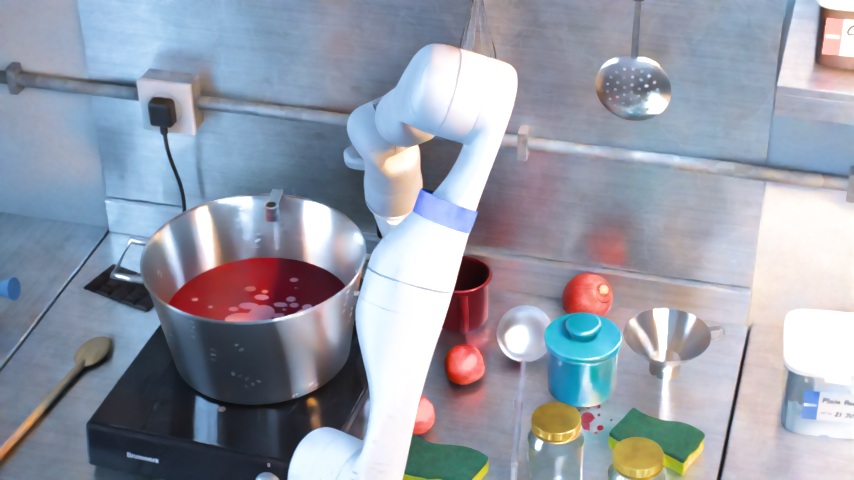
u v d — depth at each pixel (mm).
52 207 2635
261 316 2188
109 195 2583
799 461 2145
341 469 1697
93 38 2424
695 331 2295
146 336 2388
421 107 1645
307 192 2476
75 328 2406
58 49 2458
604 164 2308
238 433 2095
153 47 2404
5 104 2543
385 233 2172
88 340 2367
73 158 2567
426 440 2191
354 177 2437
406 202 2104
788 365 2130
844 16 1928
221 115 2439
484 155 1664
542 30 2218
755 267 2339
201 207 2243
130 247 2575
